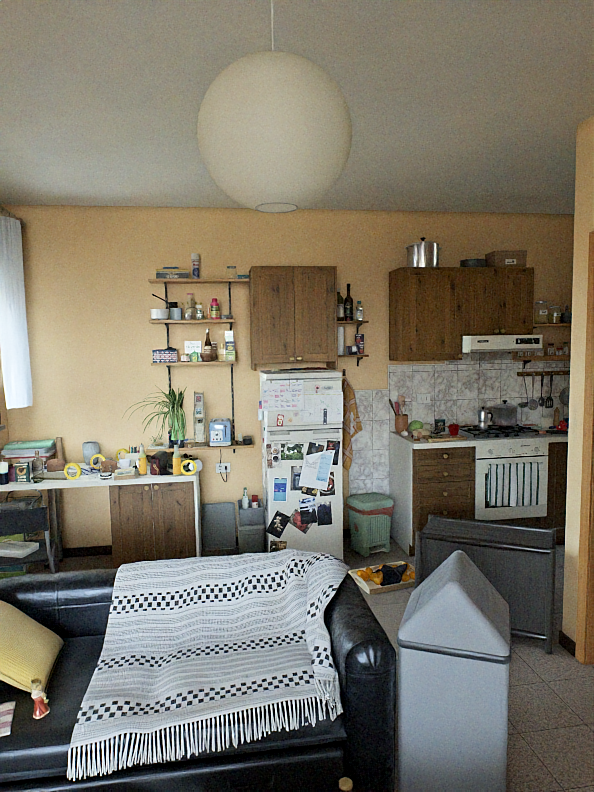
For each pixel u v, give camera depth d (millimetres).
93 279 4306
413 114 2639
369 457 4763
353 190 3966
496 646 1861
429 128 2818
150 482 3877
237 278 4389
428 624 1932
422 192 4051
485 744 1906
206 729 1860
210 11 1785
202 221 4386
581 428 2848
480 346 4329
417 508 4260
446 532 3256
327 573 2445
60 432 4376
